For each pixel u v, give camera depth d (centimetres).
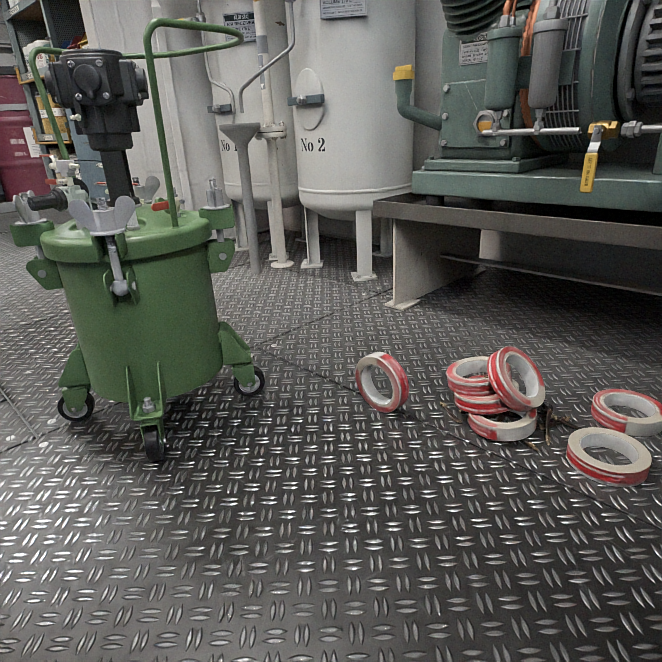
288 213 241.9
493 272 163.3
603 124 87.9
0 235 270.6
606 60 92.3
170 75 185.1
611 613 51.6
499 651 48.6
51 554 62.6
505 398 77.5
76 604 55.8
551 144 110.0
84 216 65.1
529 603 53.1
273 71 167.0
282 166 179.7
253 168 179.6
